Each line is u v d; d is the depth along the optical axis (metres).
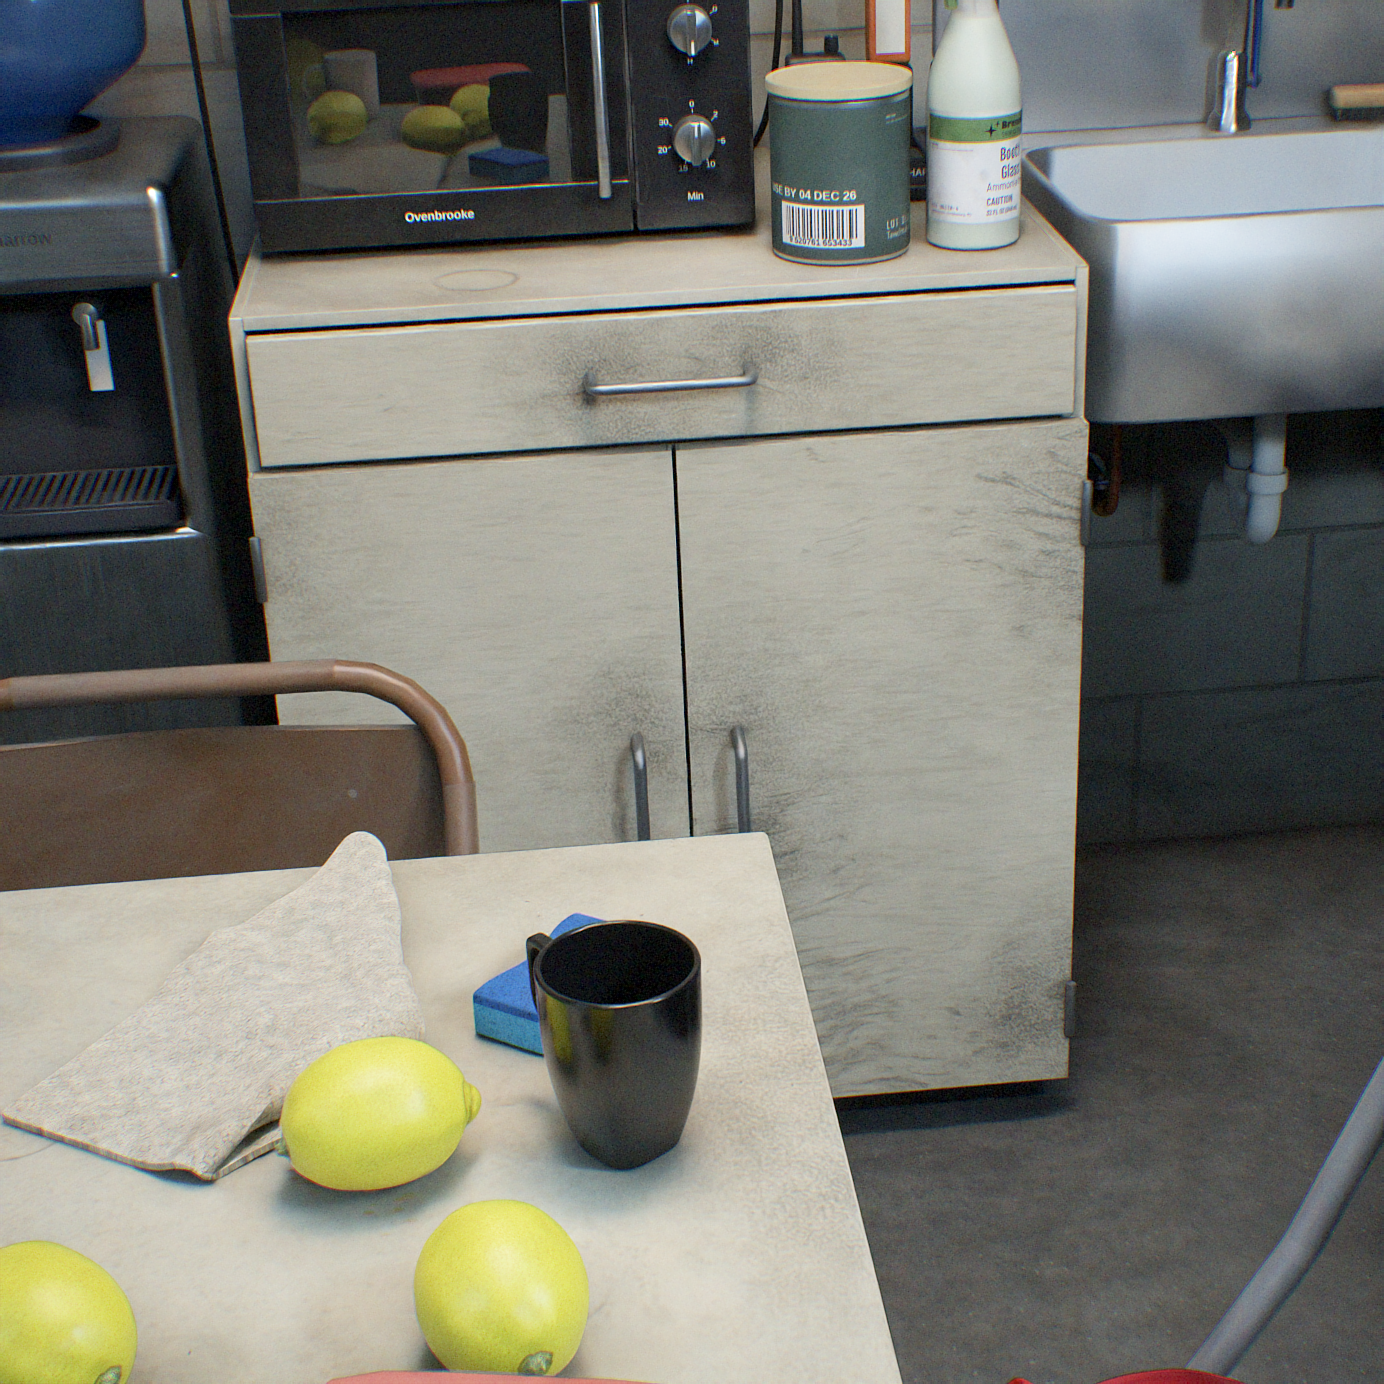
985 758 2.237
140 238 2.156
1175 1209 2.302
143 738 1.641
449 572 2.104
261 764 1.653
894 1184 2.353
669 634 2.150
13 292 2.172
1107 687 2.875
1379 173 2.553
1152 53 2.544
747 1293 1.081
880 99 2.039
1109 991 2.660
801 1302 1.074
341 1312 1.079
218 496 2.319
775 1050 1.259
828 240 2.082
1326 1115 2.433
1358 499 2.803
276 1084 1.203
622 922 1.179
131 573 2.290
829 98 2.027
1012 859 2.286
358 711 2.152
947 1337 2.146
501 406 2.050
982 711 2.215
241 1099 1.204
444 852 1.675
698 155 2.125
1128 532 2.791
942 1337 2.146
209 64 2.464
